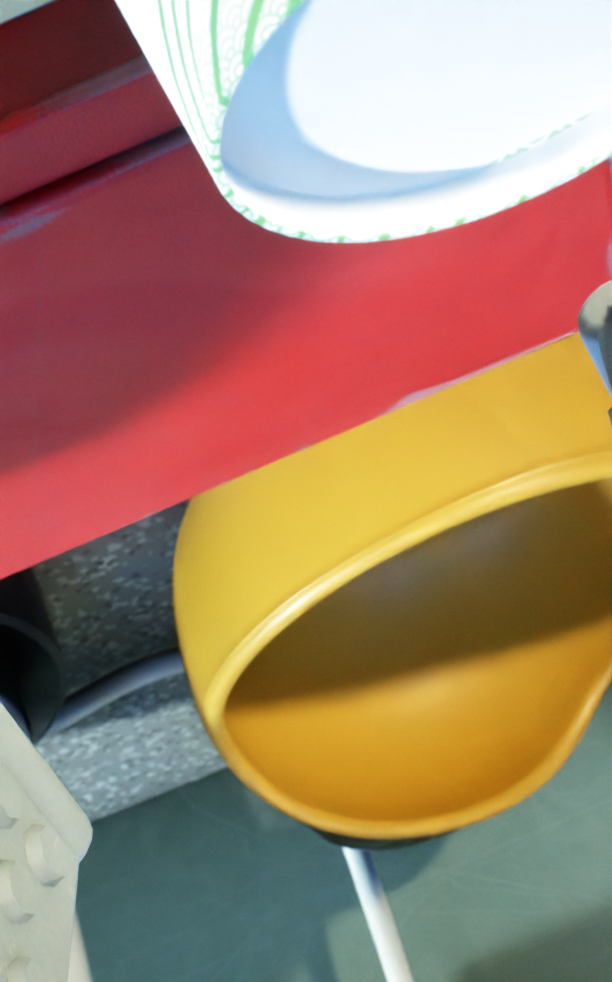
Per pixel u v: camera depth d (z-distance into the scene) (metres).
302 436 0.354
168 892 0.725
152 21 0.212
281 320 0.319
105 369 0.314
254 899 0.721
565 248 0.330
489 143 0.237
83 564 0.562
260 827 0.728
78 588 0.574
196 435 0.341
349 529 0.460
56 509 0.346
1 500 0.337
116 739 0.677
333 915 0.716
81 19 0.285
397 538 0.456
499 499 0.456
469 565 0.572
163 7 0.209
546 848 0.715
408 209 0.238
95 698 0.616
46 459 0.331
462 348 0.347
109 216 0.281
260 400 0.338
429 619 0.571
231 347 0.321
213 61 0.204
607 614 0.560
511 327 0.346
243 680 0.539
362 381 0.345
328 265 0.311
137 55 0.282
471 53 0.222
